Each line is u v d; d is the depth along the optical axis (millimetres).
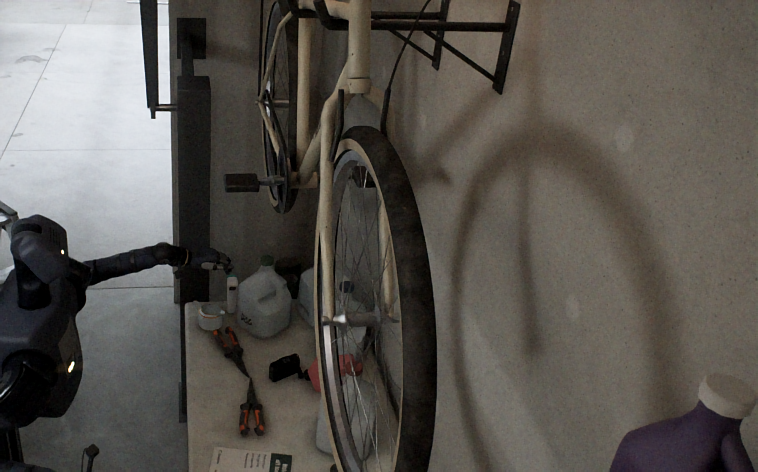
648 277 996
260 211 3574
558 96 1224
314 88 3301
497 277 1469
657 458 722
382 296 2305
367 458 1967
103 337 3504
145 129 5790
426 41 1866
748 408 666
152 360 3375
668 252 955
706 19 880
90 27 8361
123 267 2265
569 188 1194
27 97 6294
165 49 7736
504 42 1412
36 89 6479
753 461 818
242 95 3277
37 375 1600
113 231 4381
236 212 3561
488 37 1495
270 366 2200
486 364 1528
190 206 2611
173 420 3050
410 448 949
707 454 688
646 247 1000
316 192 3381
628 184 1038
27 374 1547
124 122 5898
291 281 3413
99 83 6696
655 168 978
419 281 939
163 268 4054
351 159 1253
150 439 2953
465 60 1411
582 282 1160
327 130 1234
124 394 3172
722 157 858
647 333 1000
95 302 3748
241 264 3709
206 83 2470
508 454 1431
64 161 5205
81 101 6269
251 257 3696
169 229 4432
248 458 1945
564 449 1222
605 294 1097
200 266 2338
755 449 815
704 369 892
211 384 2192
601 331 1109
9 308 1691
